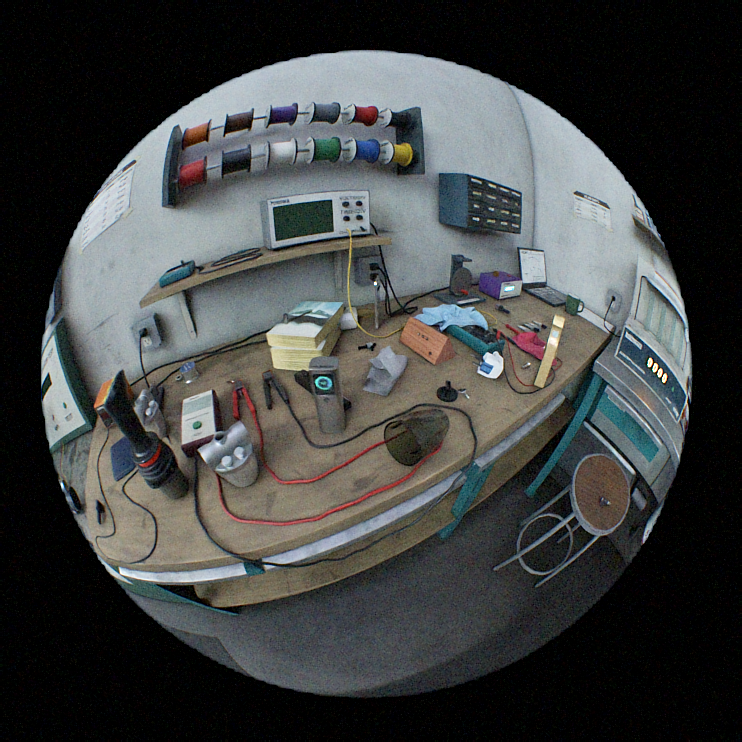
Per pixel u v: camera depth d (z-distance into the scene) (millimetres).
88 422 528
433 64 365
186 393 638
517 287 1126
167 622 395
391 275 1053
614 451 1016
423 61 342
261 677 289
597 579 542
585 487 574
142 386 666
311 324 683
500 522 1134
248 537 345
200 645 363
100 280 466
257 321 893
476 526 1142
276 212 584
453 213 902
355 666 524
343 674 466
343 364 725
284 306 915
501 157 911
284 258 623
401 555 1060
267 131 515
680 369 383
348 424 553
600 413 1231
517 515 1145
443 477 478
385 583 940
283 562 356
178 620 488
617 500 477
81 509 253
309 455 490
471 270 1240
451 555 1030
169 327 726
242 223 685
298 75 348
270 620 725
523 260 1210
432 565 999
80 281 387
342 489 431
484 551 1015
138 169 318
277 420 564
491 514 1184
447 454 481
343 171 727
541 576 792
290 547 368
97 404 444
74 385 454
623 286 850
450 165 860
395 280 1074
